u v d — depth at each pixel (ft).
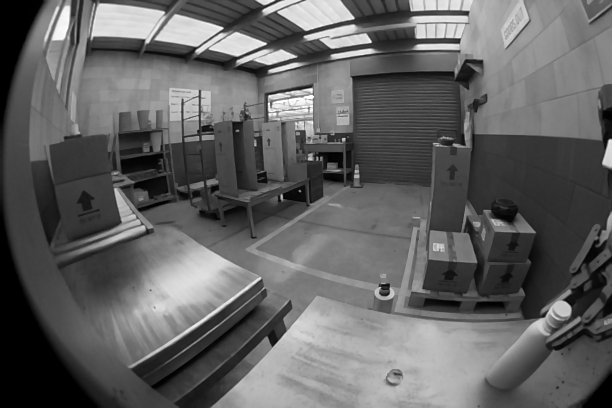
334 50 14.181
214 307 0.822
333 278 4.762
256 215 8.907
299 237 6.976
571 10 0.947
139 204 7.866
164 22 5.205
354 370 0.543
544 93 2.621
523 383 0.229
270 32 10.471
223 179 7.143
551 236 2.301
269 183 9.070
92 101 5.084
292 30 10.826
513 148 4.527
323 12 8.765
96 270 0.669
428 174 13.100
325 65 14.988
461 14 7.219
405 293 4.031
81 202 1.000
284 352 0.623
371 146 14.477
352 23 9.615
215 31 8.787
